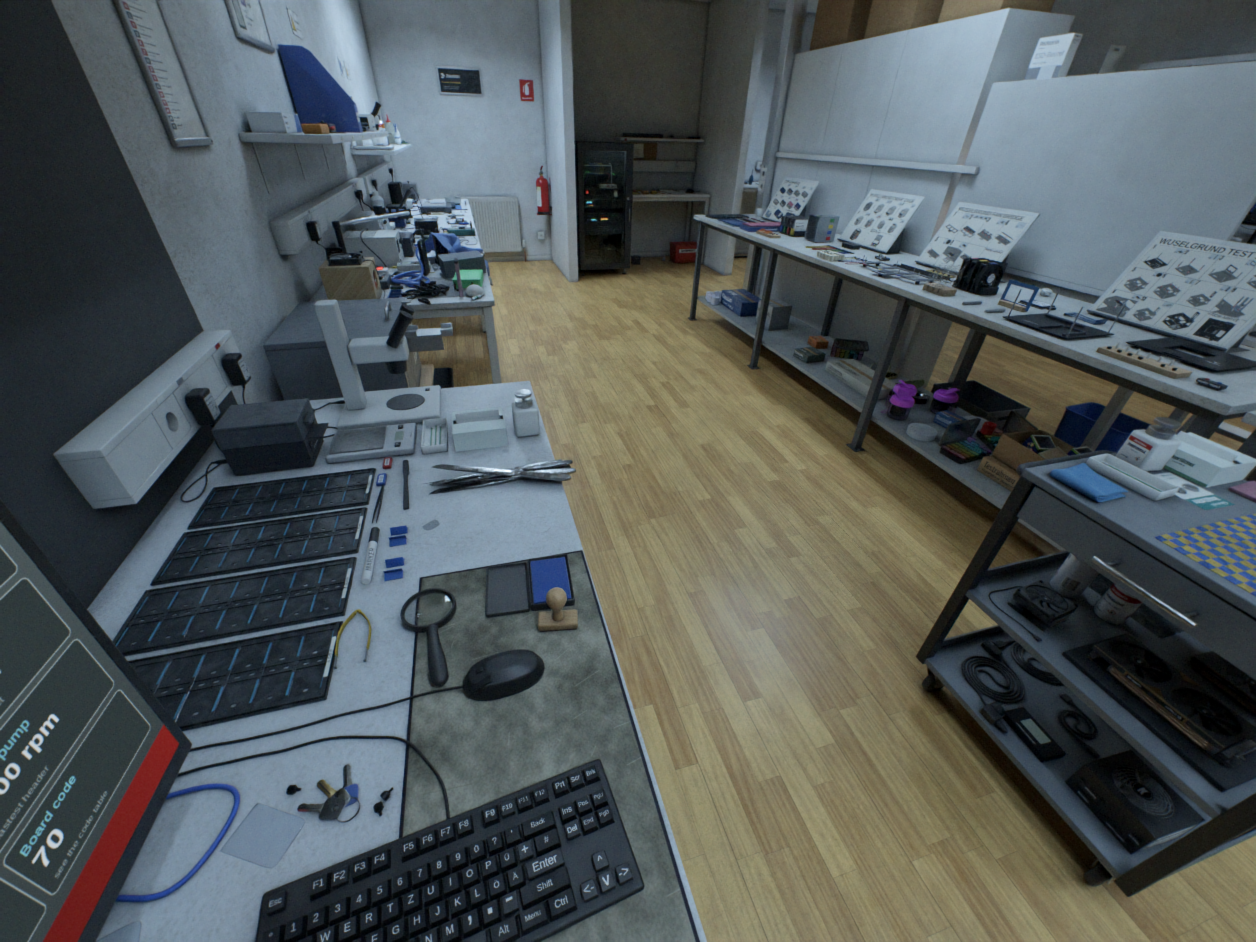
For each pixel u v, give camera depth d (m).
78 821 0.410
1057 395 3.374
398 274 2.375
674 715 1.449
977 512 2.282
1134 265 1.869
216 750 0.625
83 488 0.819
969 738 1.414
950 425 2.245
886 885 1.130
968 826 1.232
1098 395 3.391
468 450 1.222
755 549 2.041
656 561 1.969
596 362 3.657
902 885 1.131
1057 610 1.176
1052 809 1.268
